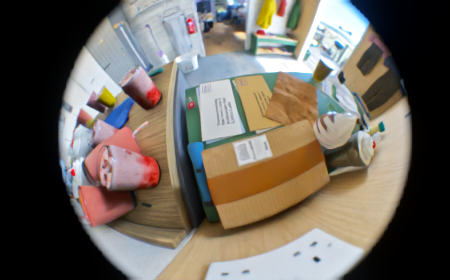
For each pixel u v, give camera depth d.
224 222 0.142
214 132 0.284
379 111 0.439
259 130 0.287
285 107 0.309
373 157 0.113
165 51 1.294
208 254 0.089
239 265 0.057
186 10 0.713
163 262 0.051
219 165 0.175
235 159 0.178
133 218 0.145
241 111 0.310
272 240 0.099
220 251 0.096
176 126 0.274
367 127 0.271
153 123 0.236
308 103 0.322
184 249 0.097
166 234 0.122
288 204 0.149
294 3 0.653
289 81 0.354
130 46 0.655
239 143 0.185
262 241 0.104
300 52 1.519
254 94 0.326
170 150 0.229
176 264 0.056
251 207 0.151
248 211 0.148
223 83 0.343
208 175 0.169
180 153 0.258
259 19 1.083
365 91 0.595
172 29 0.928
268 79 0.358
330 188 0.163
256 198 0.156
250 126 0.289
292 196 0.153
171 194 0.181
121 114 0.251
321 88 0.359
